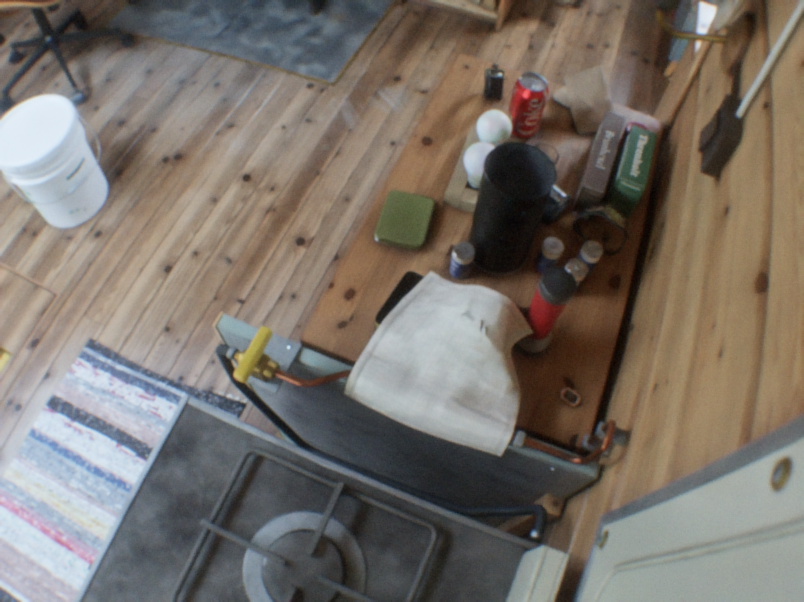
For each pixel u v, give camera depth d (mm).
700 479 397
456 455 894
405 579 676
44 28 2137
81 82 2300
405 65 2341
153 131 2152
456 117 1112
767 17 652
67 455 1556
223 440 752
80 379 1669
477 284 938
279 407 1104
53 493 1501
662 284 801
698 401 510
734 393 437
